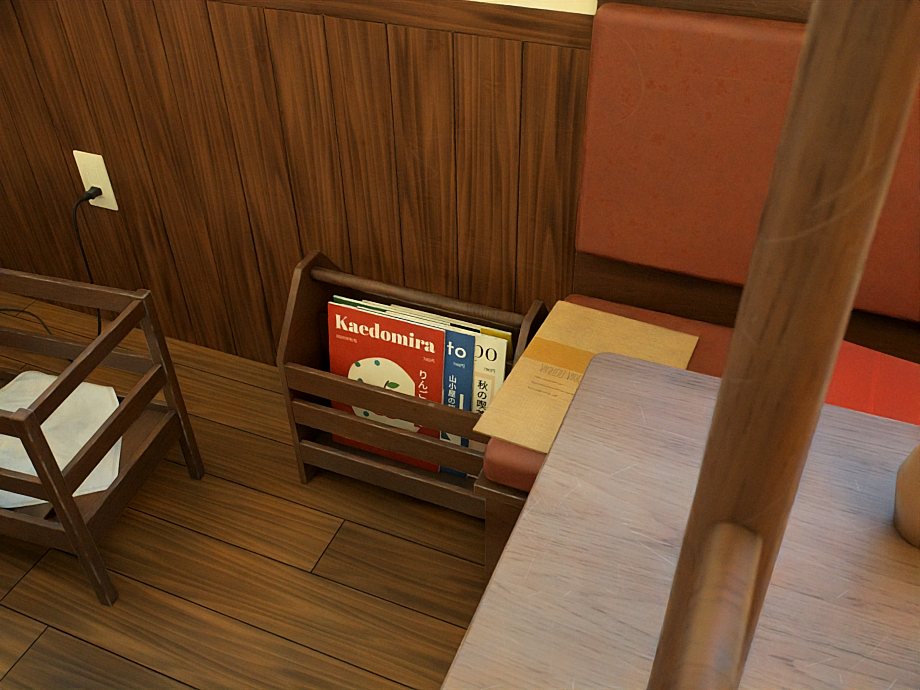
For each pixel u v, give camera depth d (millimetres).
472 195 1352
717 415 246
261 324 1745
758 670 513
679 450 655
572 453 654
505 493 1052
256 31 1325
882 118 178
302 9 1269
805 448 240
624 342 1177
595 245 1236
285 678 1261
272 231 1573
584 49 1141
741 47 995
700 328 1205
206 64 1401
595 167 1161
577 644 529
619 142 1125
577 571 570
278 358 1368
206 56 1391
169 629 1328
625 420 681
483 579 1390
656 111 1081
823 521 600
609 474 637
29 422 1107
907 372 1075
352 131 1368
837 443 658
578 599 554
